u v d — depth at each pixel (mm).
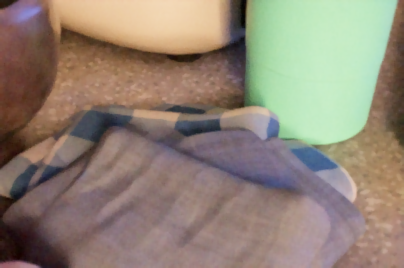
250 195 277
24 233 290
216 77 425
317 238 271
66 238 279
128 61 437
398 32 479
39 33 307
